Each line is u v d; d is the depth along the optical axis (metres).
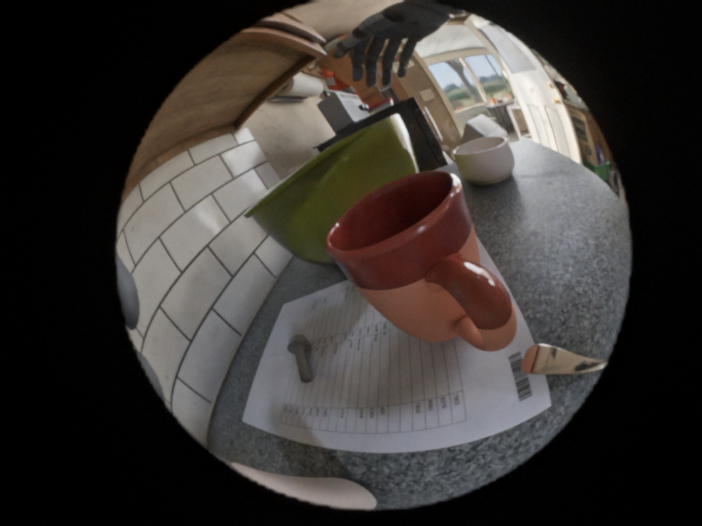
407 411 0.111
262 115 0.507
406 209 0.155
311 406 0.144
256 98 0.341
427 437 0.088
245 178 0.409
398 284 0.094
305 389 0.163
